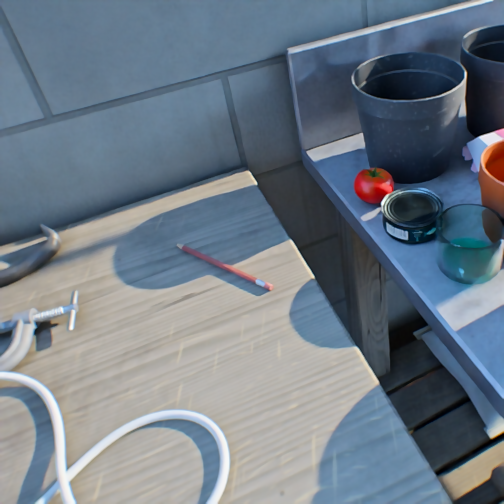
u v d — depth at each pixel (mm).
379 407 504
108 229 765
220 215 769
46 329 620
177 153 821
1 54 646
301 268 666
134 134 774
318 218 1028
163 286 661
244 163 886
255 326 597
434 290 618
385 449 471
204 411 517
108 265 702
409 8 873
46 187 756
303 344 571
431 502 433
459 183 782
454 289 616
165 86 757
